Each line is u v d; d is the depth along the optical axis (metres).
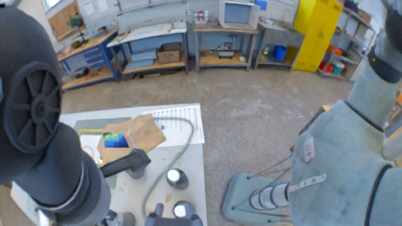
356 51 1.921
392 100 0.106
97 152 0.494
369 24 1.087
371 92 0.155
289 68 2.511
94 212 0.072
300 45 1.855
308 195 0.229
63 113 1.788
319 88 2.128
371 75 0.154
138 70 2.100
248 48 2.500
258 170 1.263
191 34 2.295
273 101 1.870
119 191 0.405
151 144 0.530
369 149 0.148
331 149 0.215
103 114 0.643
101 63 1.839
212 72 2.310
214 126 1.613
